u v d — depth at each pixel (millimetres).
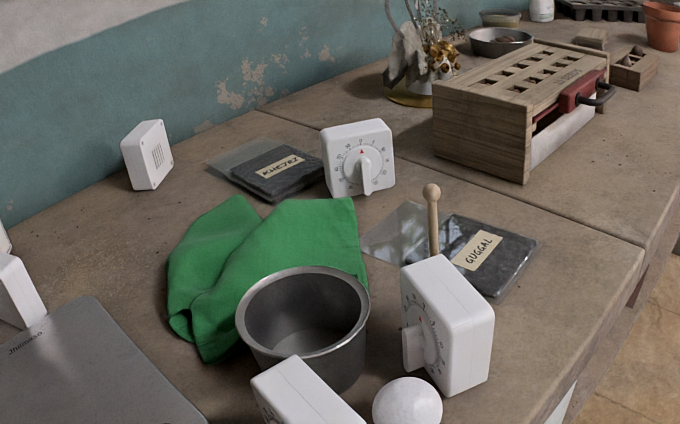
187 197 600
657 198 494
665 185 513
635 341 1341
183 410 313
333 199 520
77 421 301
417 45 755
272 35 811
